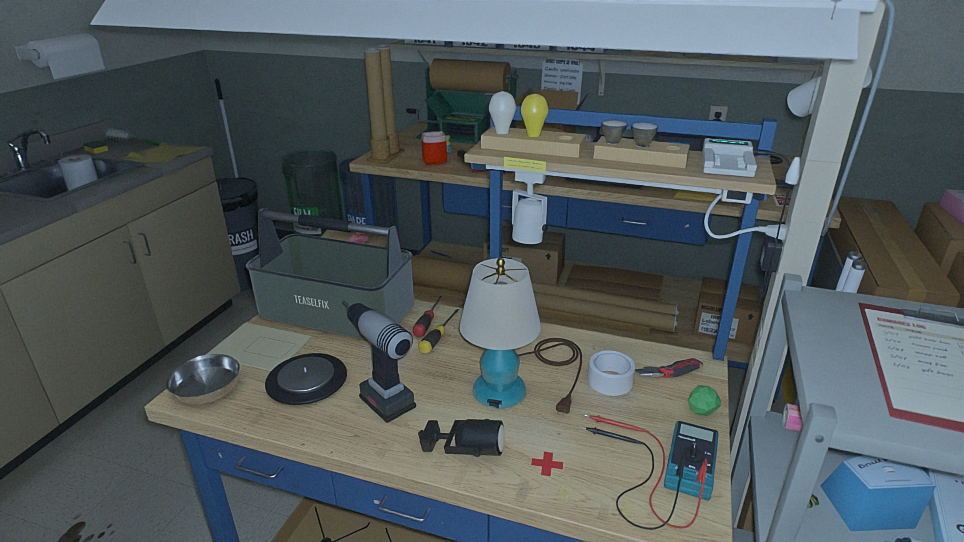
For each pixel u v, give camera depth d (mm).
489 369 1277
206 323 3209
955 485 1086
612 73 2915
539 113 1207
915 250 2229
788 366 2878
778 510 919
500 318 1175
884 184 2755
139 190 2590
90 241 2415
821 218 1163
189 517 2135
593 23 840
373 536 1828
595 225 2532
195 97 3583
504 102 1221
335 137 3574
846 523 1047
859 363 944
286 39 3388
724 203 2305
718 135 1226
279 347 1492
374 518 1885
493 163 1220
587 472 1142
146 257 2677
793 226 1187
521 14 874
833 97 1066
